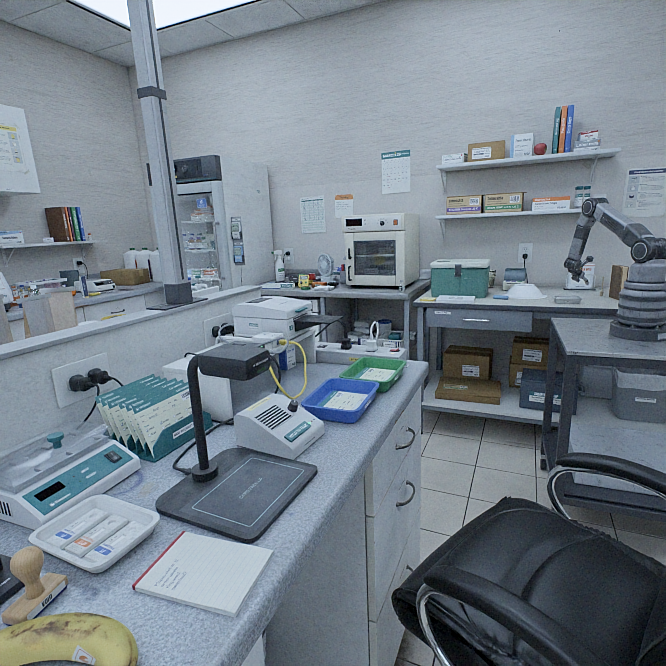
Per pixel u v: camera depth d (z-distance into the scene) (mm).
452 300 2429
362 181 3192
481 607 708
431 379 3051
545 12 2522
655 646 611
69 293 1459
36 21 2927
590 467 1103
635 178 2535
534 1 2531
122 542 586
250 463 772
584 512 1962
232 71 3402
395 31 2864
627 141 2510
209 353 636
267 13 2938
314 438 852
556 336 1923
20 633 432
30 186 2816
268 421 826
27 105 3073
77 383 883
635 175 2532
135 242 3979
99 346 955
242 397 1099
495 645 817
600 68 2481
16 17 2874
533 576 949
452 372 2982
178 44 3367
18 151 2738
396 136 3019
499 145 2619
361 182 3196
